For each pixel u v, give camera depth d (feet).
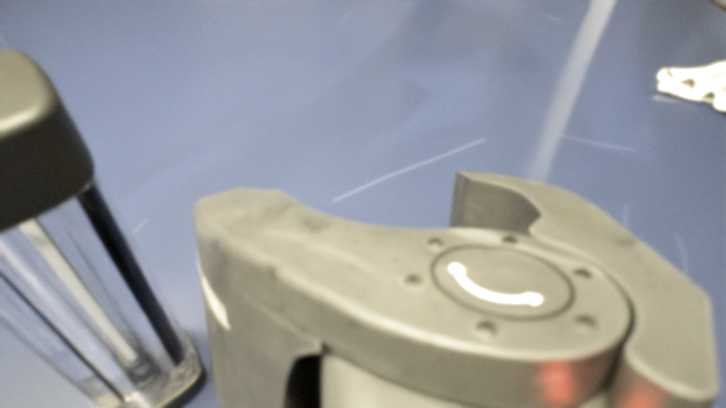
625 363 0.210
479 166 1.133
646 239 0.975
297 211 0.362
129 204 1.023
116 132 1.206
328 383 0.253
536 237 0.326
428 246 0.305
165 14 1.721
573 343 0.215
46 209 0.382
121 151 1.152
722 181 1.110
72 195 0.393
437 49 1.557
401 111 1.294
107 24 1.656
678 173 1.128
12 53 0.402
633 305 0.249
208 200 0.446
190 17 1.705
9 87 0.362
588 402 0.229
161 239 0.954
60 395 0.724
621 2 1.879
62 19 1.682
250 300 0.308
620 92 1.387
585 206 0.381
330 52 1.530
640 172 1.128
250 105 1.303
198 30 1.630
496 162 1.145
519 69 1.472
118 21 1.674
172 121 1.244
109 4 1.780
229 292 0.333
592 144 1.204
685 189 1.088
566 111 1.309
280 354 0.299
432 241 0.306
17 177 0.351
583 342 0.216
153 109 1.283
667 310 0.242
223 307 0.350
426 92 1.366
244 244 0.306
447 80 1.416
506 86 1.398
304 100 1.325
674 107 1.335
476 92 1.371
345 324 0.243
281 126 1.236
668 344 0.215
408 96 1.349
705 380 0.193
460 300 0.246
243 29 1.640
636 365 0.203
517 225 0.424
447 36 1.627
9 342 0.786
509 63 1.499
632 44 1.613
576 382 0.215
